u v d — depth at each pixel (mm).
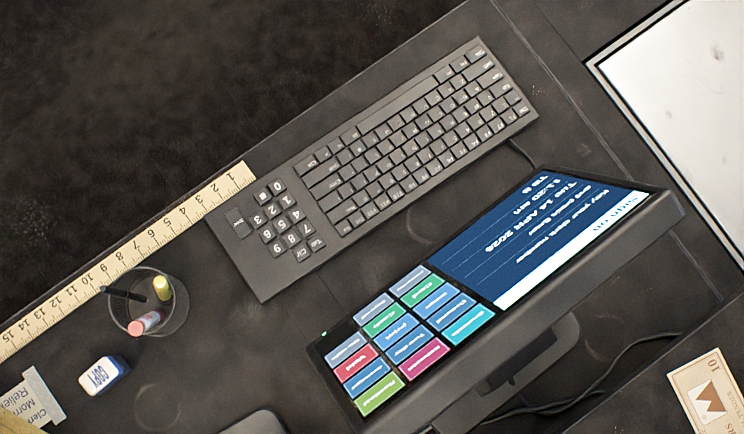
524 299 812
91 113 2199
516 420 1164
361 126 1201
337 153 1201
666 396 987
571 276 810
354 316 1031
